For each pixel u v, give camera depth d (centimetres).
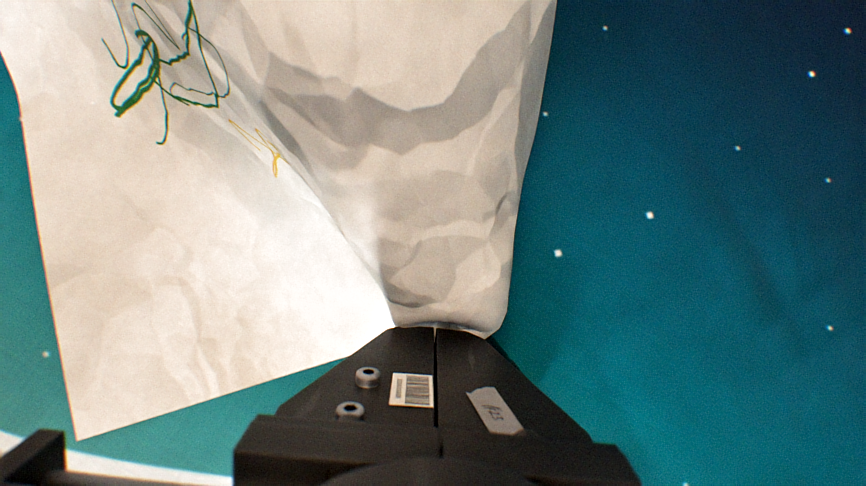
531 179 25.1
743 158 26.7
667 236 25.3
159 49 19.0
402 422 10.9
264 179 20.6
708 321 24.5
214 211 22.4
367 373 12.3
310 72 11.7
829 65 28.7
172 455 20.8
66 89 22.9
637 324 24.1
